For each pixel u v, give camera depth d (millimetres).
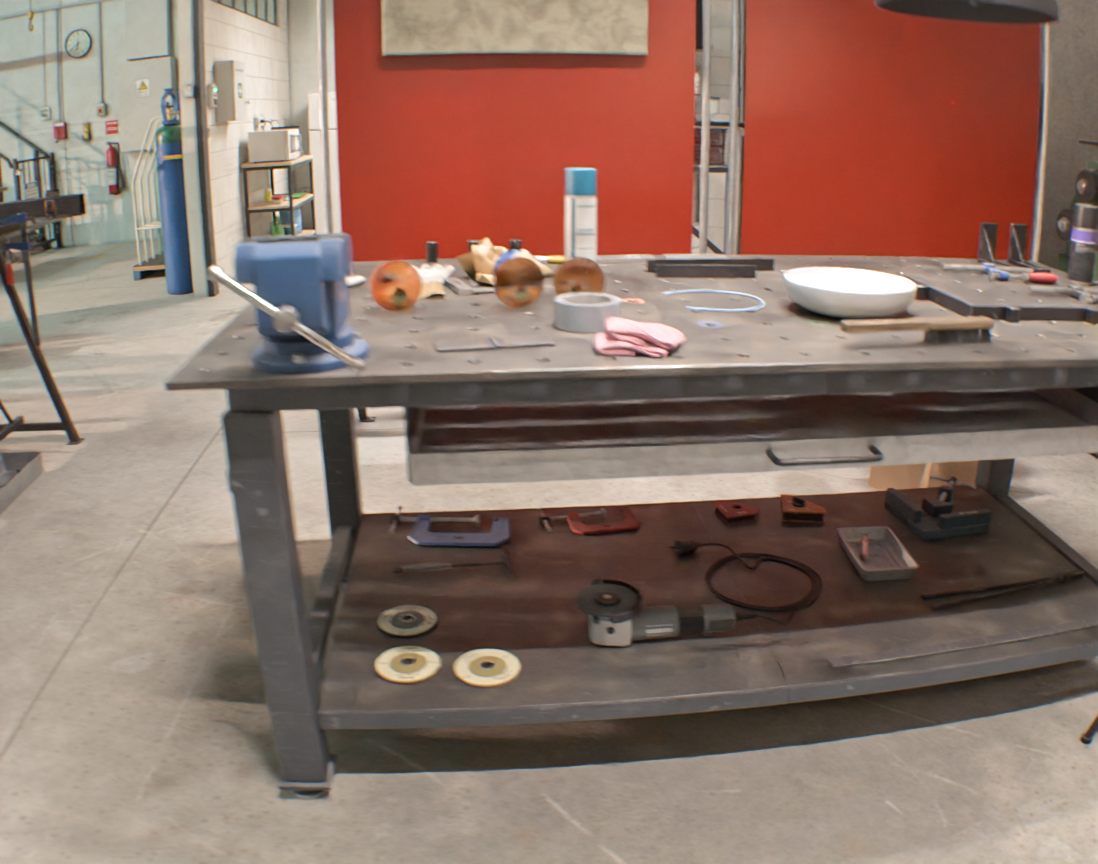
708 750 1734
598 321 1485
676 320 1576
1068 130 3683
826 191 3161
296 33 8667
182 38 5534
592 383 1376
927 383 1425
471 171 3040
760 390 1403
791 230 3197
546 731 1803
